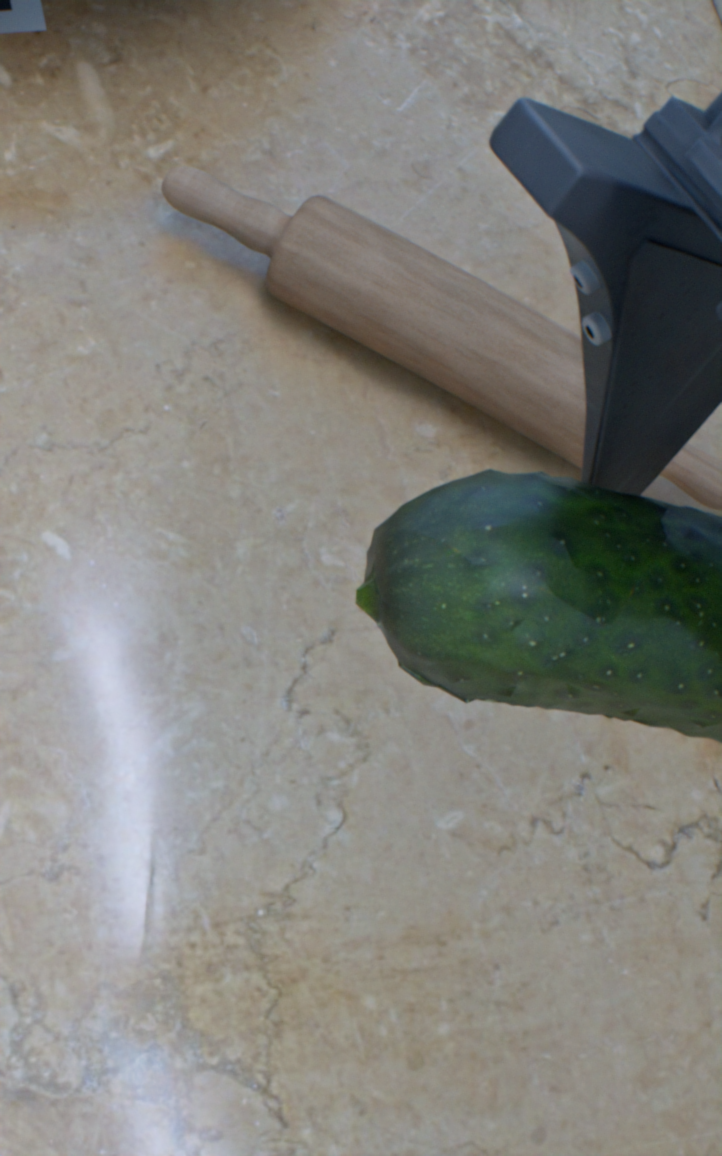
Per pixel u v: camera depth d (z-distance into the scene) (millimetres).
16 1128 533
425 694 571
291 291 581
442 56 638
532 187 257
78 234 608
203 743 564
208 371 596
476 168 625
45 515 580
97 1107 535
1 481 583
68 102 623
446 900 554
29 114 621
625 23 649
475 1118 538
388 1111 538
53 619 572
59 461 586
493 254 615
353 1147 535
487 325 560
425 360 575
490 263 614
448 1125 538
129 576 576
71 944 546
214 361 598
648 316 295
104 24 634
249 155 621
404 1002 546
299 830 558
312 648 573
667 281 287
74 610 573
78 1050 539
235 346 599
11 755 560
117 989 544
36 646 569
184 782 560
